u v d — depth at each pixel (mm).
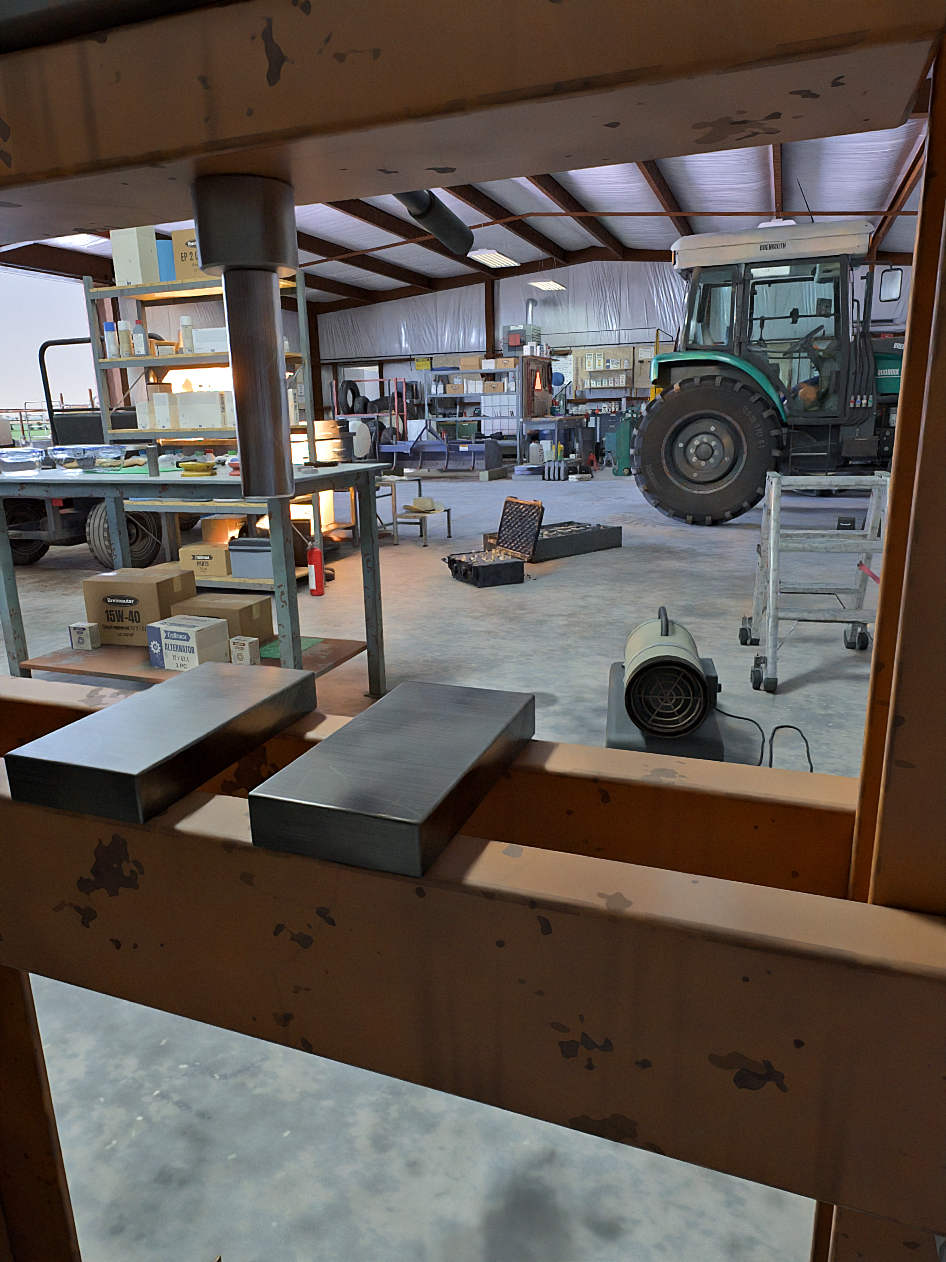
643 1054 305
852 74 253
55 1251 675
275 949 360
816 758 2448
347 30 283
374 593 2982
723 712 2808
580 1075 318
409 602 4593
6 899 419
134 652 3028
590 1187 1121
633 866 325
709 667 2466
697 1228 1061
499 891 312
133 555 5703
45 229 428
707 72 250
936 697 276
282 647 2501
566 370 17564
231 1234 1070
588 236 15681
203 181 342
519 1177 1138
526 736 440
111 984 406
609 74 257
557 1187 1122
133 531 5717
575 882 315
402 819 316
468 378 18374
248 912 360
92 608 3125
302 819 333
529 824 427
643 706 2201
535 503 5007
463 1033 334
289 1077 1321
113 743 397
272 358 368
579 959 305
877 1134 280
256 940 363
